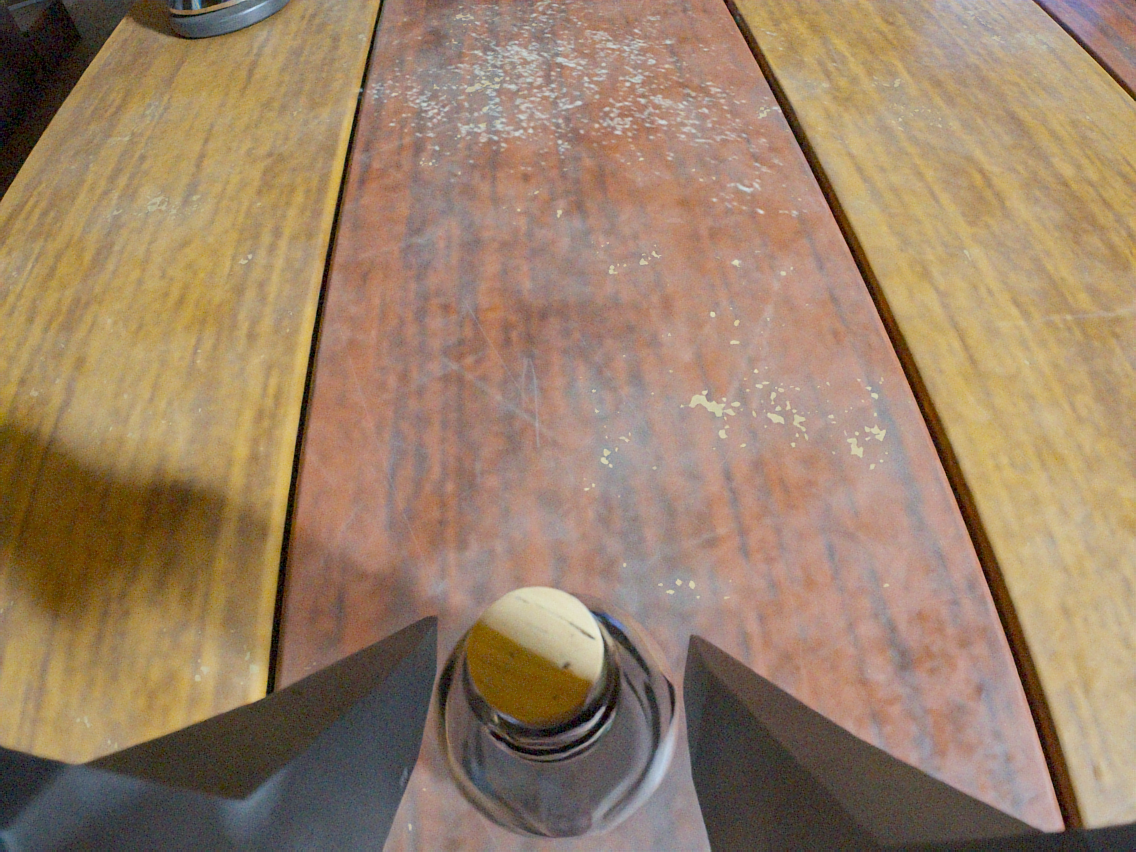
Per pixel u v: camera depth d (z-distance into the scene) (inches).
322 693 2.90
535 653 2.97
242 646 7.04
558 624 3.04
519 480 7.97
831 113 11.58
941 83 12.08
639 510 7.68
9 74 70.35
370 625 7.12
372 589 7.33
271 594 7.41
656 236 10.03
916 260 9.54
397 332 9.30
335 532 7.73
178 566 7.57
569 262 9.83
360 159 11.53
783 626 6.87
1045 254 9.52
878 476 7.72
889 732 6.22
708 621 6.96
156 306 9.92
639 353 8.87
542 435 8.28
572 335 9.09
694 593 7.13
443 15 14.36
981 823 2.09
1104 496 7.37
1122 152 10.88
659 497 7.75
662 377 8.65
